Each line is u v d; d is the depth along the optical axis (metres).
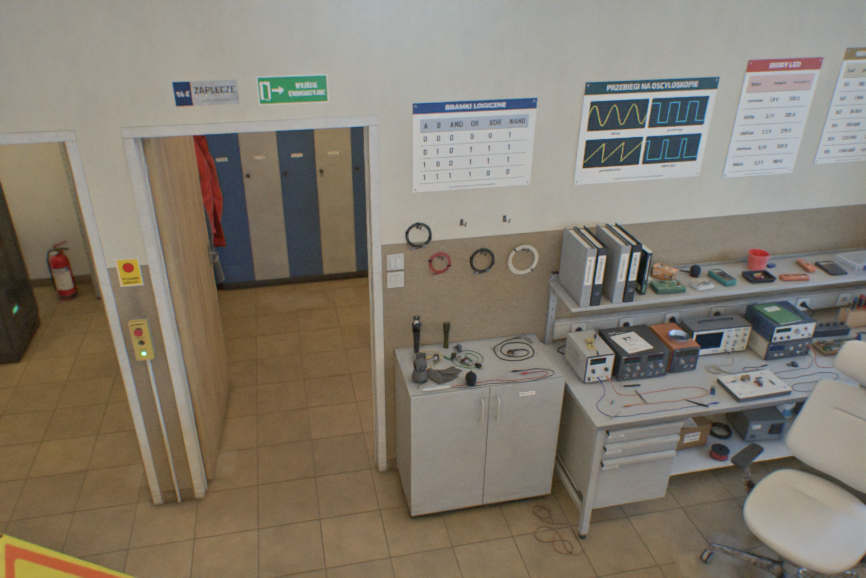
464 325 3.671
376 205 3.228
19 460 4.086
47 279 6.025
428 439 3.399
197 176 4.049
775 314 3.670
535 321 3.759
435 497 3.597
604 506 3.524
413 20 2.887
